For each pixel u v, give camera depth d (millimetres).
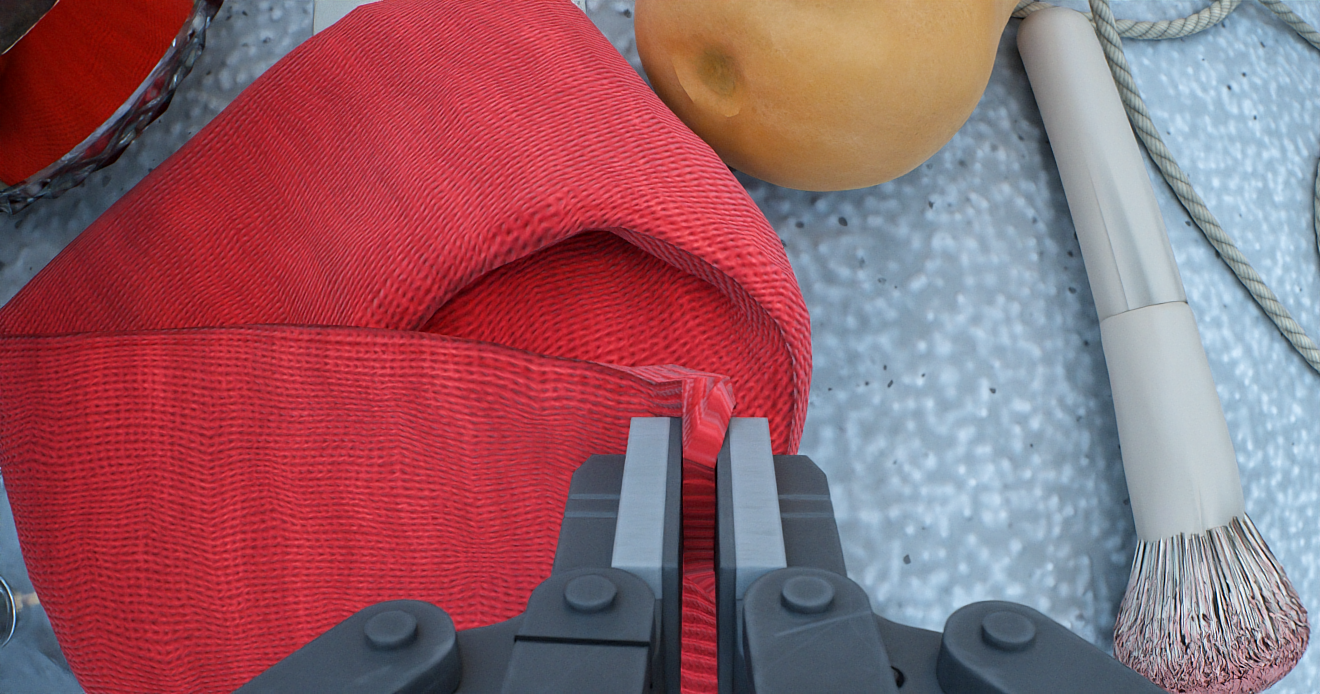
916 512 215
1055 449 224
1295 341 241
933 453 215
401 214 149
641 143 143
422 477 150
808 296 207
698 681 157
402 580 156
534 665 85
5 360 133
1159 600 200
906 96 151
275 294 160
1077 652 88
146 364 142
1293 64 248
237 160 166
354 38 167
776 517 109
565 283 155
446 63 157
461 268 143
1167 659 195
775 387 147
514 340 155
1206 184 237
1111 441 228
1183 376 199
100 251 158
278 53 175
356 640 87
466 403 140
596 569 98
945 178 215
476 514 153
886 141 159
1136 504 210
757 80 153
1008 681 85
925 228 214
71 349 137
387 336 140
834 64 146
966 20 149
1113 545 229
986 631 88
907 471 214
